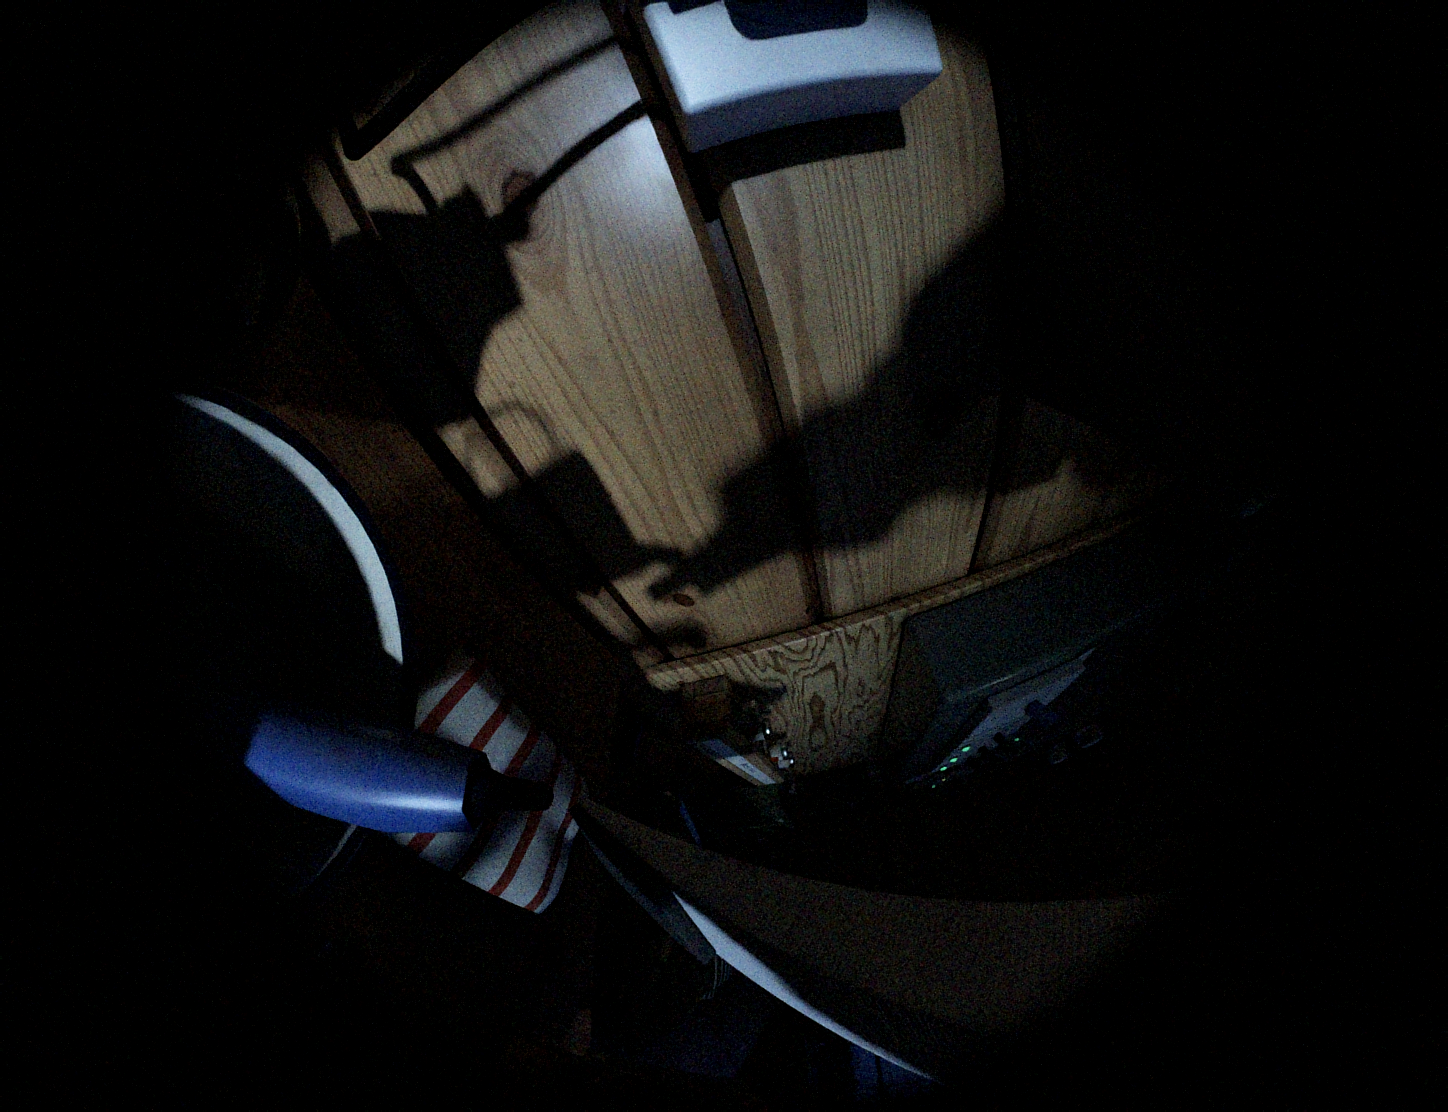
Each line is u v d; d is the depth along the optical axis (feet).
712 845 1.180
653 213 0.289
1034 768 2.487
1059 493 0.594
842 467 0.540
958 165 0.232
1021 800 2.344
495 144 0.201
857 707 1.184
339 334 0.253
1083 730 1.002
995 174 0.230
